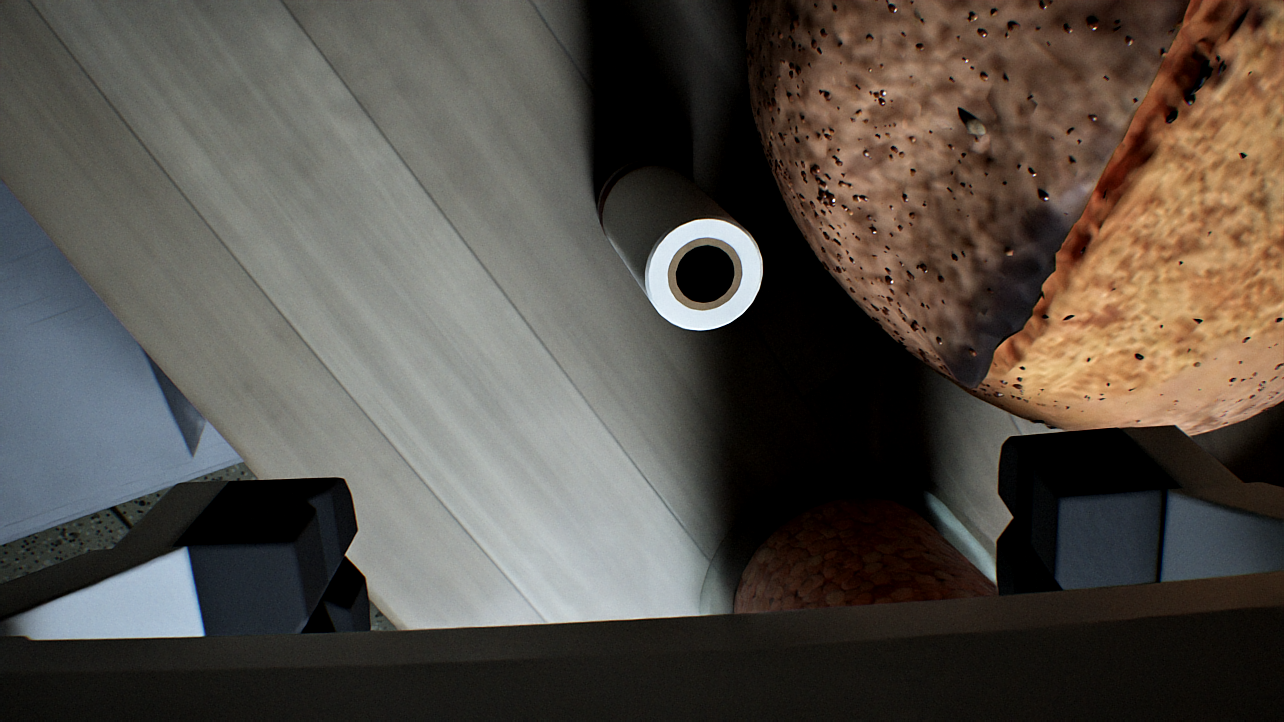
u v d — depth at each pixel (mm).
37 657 56
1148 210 198
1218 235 202
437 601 310
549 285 287
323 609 102
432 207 275
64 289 841
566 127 275
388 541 302
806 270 298
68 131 253
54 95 250
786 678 50
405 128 268
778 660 52
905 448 320
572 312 290
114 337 861
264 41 255
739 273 233
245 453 287
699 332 298
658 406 303
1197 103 186
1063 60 185
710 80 277
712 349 300
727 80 278
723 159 284
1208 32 183
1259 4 178
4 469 877
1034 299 204
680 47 273
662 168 270
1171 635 51
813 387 309
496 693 51
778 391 307
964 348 215
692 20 271
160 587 89
